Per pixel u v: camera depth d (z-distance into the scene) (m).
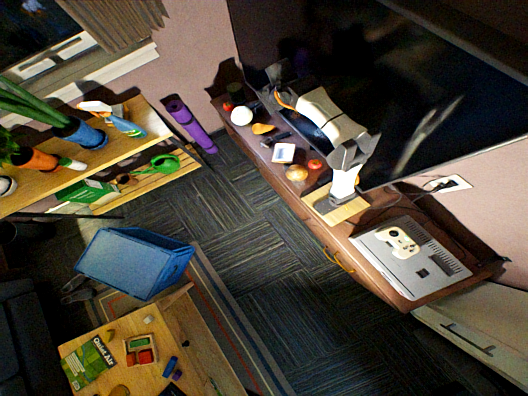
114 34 0.628
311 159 0.873
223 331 1.249
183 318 1.183
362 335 1.137
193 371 0.832
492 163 0.495
